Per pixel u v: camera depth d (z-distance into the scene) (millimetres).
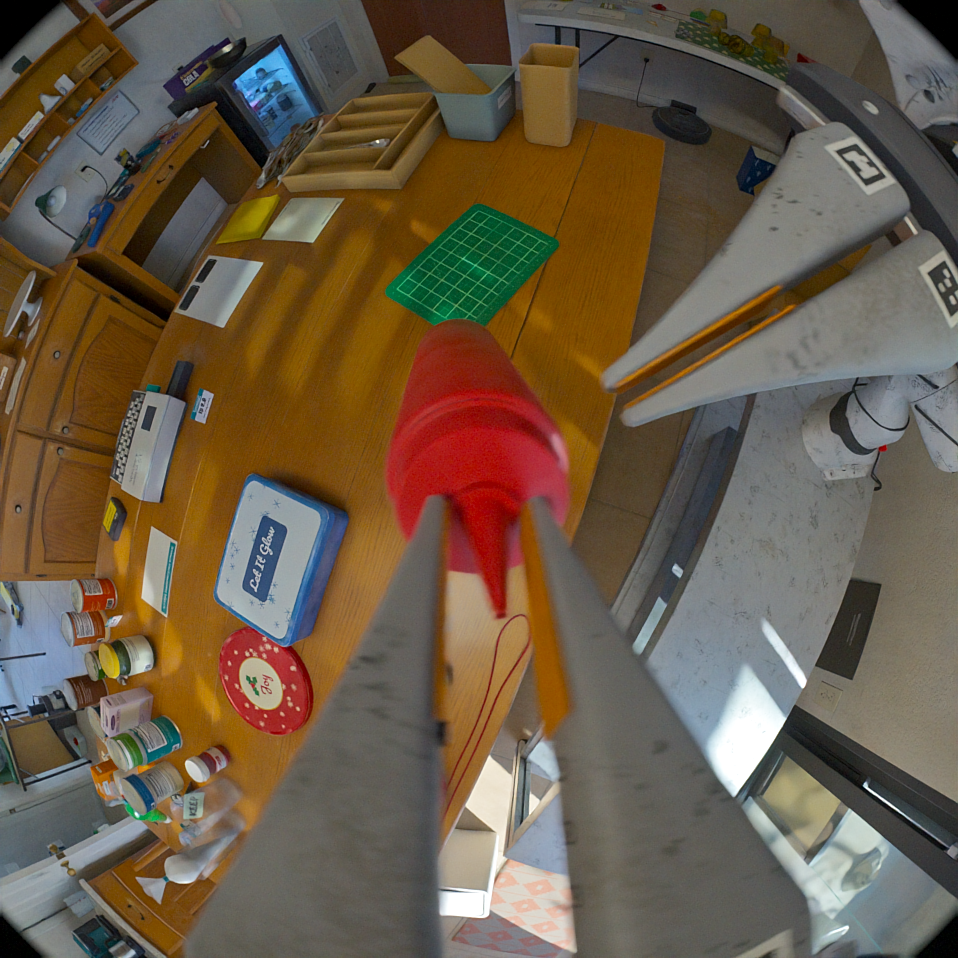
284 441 577
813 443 616
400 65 1546
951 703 294
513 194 585
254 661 529
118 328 1104
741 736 588
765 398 664
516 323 552
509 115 595
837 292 62
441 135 630
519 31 1164
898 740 402
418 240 593
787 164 59
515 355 547
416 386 130
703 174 1336
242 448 587
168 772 516
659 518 1076
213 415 605
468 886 810
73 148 575
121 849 810
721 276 75
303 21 920
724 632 626
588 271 549
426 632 64
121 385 1225
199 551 579
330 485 558
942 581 455
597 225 558
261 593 487
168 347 650
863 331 60
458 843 1050
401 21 1159
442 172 612
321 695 524
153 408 563
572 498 514
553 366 538
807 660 587
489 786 1162
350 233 616
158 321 1315
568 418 527
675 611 645
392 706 52
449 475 98
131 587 597
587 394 528
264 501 501
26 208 531
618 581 1203
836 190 53
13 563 784
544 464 98
